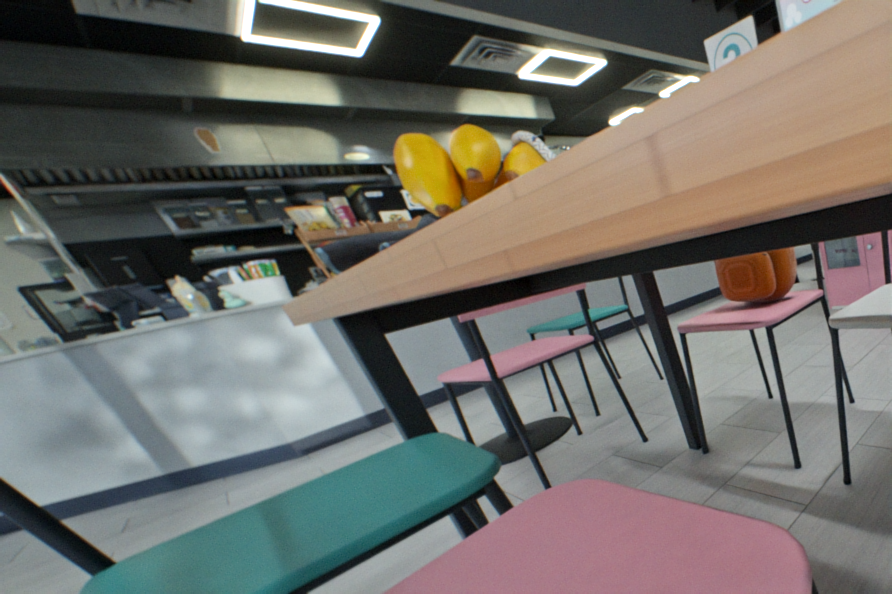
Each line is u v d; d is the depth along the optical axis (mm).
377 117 3929
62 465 2200
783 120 110
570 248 187
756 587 302
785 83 106
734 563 328
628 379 2526
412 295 334
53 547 520
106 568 548
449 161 330
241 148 3356
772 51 105
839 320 969
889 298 1073
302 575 452
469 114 4302
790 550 329
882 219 492
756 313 1251
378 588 1132
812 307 3371
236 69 3102
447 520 1397
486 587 362
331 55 3247
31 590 1548
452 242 253
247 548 520
